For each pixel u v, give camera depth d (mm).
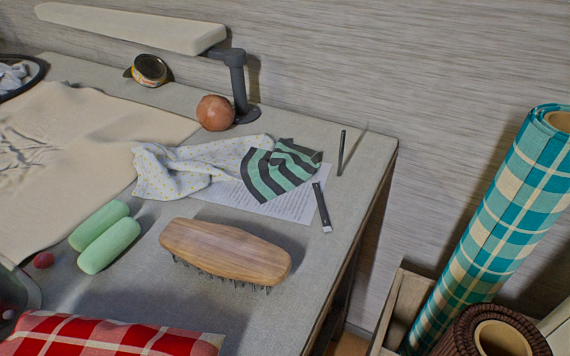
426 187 711
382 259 926
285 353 367
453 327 343
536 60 483
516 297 785
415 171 699
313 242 477
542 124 339
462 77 544
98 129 654
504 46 491
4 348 295
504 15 468
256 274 393
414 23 527
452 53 529
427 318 617
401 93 609
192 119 719
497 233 417
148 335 308
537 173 347
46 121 724
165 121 715
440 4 495
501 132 569
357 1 546
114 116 732
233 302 412
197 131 687
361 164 600
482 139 592
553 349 503
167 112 743
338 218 509
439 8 499
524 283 748
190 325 391
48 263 440
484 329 349
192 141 661
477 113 568
